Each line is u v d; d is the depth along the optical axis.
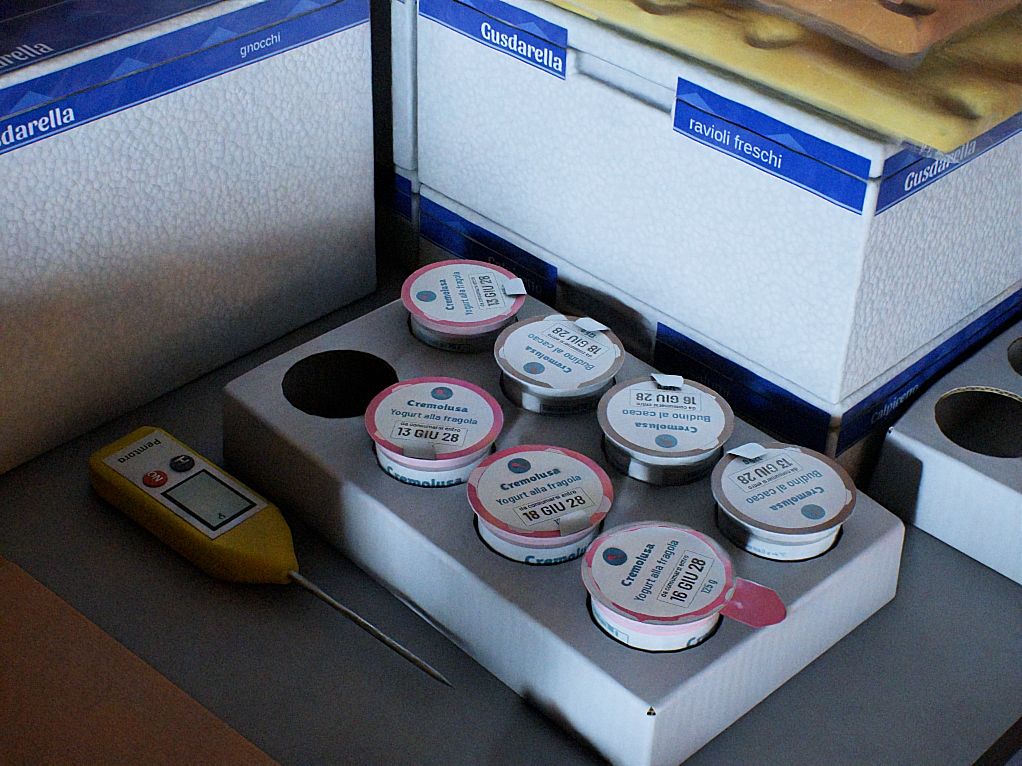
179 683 0.730
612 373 0.813
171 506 0.793
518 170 0.889
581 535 0.724
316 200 0.921
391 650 0.751
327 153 0.911
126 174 0.816
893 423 0.826
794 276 0.775
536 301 0.899
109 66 0.780
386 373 0.917
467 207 0.939
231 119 0.850
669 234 0.824
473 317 0.851
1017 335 0.886
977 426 0.897
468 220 0.939
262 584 0.784
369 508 0.761
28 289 0.803
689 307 0.835
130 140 0.808
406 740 0.707
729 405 0.847
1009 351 0.903
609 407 0.790
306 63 0.871
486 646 0.732
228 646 0.750
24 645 0.745
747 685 0.714
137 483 0.807
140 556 0.797
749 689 0.717
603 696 0.678
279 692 0.728
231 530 0.781
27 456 0.849
